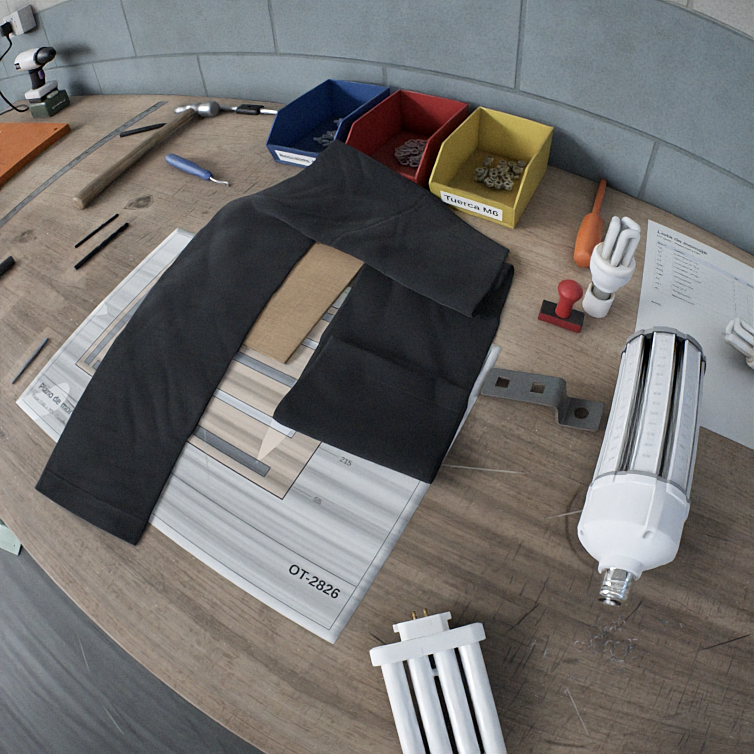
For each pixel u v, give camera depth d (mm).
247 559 361
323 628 329
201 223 589
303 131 674
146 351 475
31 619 1115
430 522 371
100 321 508
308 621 333
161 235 584
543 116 574
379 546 362
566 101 537
